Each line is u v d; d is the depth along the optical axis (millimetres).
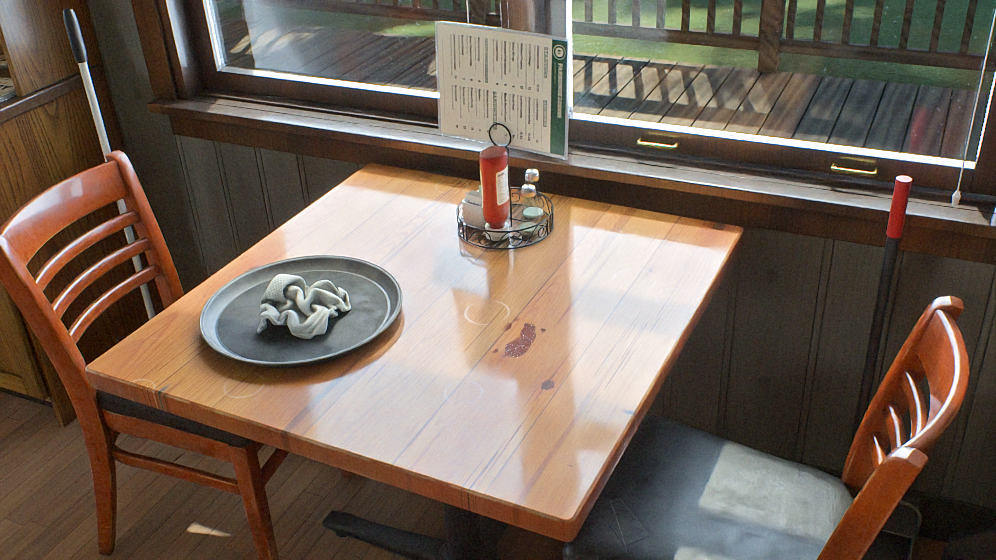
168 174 2743
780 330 2154
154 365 1668
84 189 2164
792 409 2242
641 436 1881
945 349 1487
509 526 2343
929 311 1558
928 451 1317
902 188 1761
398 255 1952
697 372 2305
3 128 2394
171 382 1623
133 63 2591
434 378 1598
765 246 2070
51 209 2092
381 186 2228
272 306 1780
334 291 1790
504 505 1350
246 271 1926
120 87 2655
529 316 1741
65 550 2346
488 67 1879
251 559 2293
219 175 2660
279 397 1575
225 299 1819
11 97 2430
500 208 1928
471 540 2116
